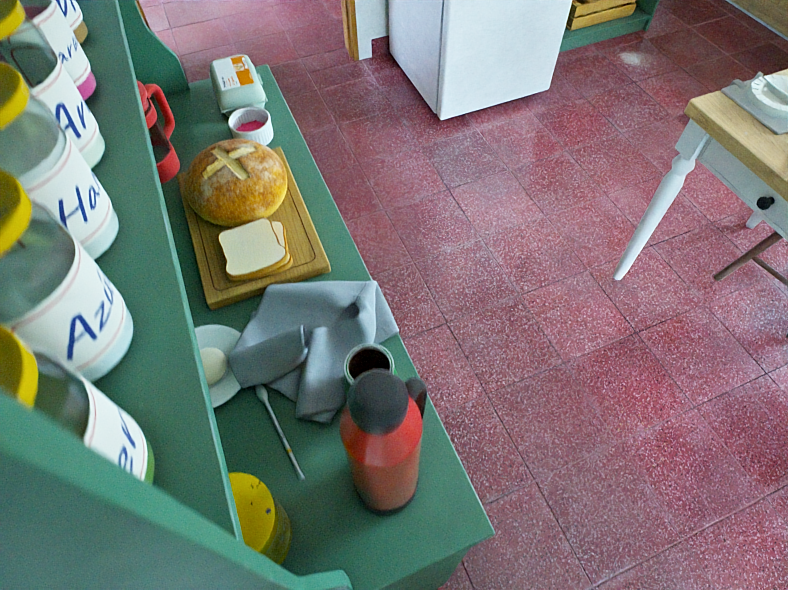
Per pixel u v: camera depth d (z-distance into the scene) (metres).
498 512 1.536
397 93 2.668
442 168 2.354
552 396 1.736
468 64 2.282
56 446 0.155
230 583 0.350
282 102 1.228
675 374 1.773
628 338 1.854
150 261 0.491
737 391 1.736
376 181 2.315
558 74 2.736
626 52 2.838
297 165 1.107
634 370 1.784
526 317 1.909
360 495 0.688
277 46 2.925
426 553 0.687
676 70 2.740
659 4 3.109
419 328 1.891
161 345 0.441
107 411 0.321
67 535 0.186
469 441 1.656
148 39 1.138
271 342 0.799
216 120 1.195
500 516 1.530
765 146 1.277
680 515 1.524
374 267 2.048
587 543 1.486
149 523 0.208
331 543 0.696
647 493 1.560
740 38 2.895
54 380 0.318
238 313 0.901
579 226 2.149
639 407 1.710
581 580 1.435
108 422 0.316
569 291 1.970
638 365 1.794
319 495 0.731
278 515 0.624
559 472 1.598
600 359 1.810
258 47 2.923
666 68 2.750
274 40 2.960
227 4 3.190
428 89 2.486
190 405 0.410
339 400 0.789
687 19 3.012
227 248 0.919
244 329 0.859
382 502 0.657
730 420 1.681
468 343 1.853
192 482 0.377
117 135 0.594
